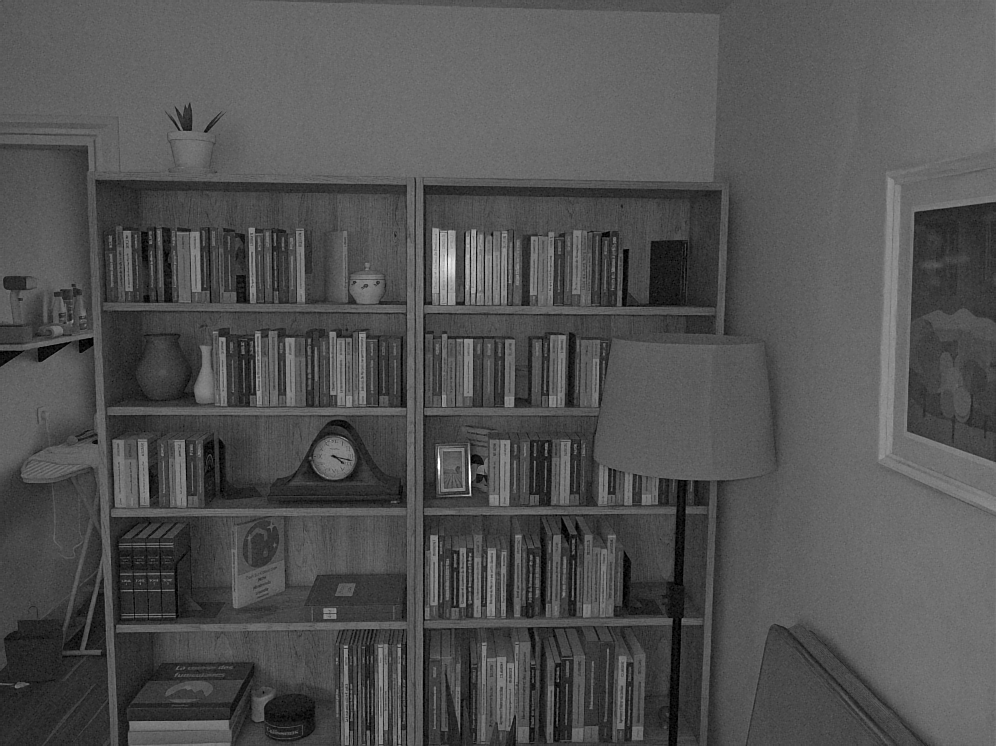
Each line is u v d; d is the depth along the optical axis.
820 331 1.790
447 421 2.530
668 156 2.501
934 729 1.366
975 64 1.268
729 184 2.213
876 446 1.555
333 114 2.433
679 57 2.471
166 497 2.251
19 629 3.777
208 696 2.361
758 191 2.150
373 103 2.436
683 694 2.549
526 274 2.344
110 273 2.180
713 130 2.500
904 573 1.458
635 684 2.387
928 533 1.386
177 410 2.209
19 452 3.993
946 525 1.336
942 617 1.346
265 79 2.412
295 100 2.423
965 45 1.292
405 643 2.337
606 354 2.277
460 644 2.610
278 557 2.490
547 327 2.515
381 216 2.452
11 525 3.923
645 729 2.465
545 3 2.383
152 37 2.382
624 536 2.601
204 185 2.243
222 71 2.403
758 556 2.139
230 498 2.338
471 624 2.319
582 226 2.488
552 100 2.464
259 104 2.419
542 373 2.274
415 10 2.414
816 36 1.816
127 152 2.413
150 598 2.285
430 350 2.249
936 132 1.368
